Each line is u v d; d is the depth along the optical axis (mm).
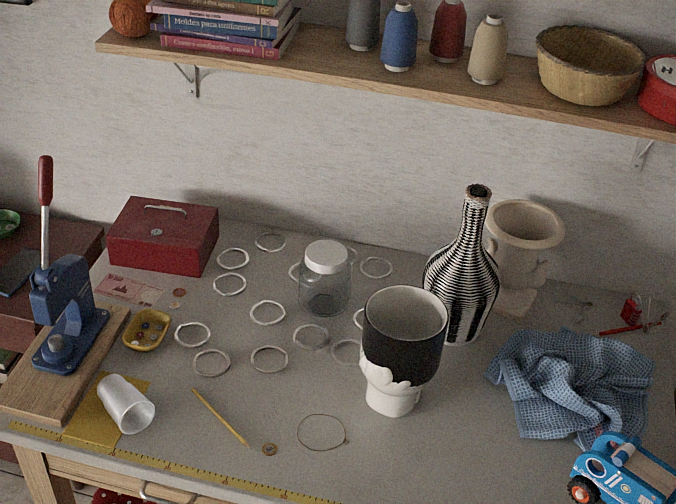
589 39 1399
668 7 1348
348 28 1423
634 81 1412
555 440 1418
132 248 1687
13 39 1710
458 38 1389
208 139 1754
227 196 1839
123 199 1919
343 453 1380
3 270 1805
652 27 1376
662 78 1289
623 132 1298
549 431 1402
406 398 1413
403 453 1385
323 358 1549
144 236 1683
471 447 1400
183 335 1578
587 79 1271
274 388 1485
